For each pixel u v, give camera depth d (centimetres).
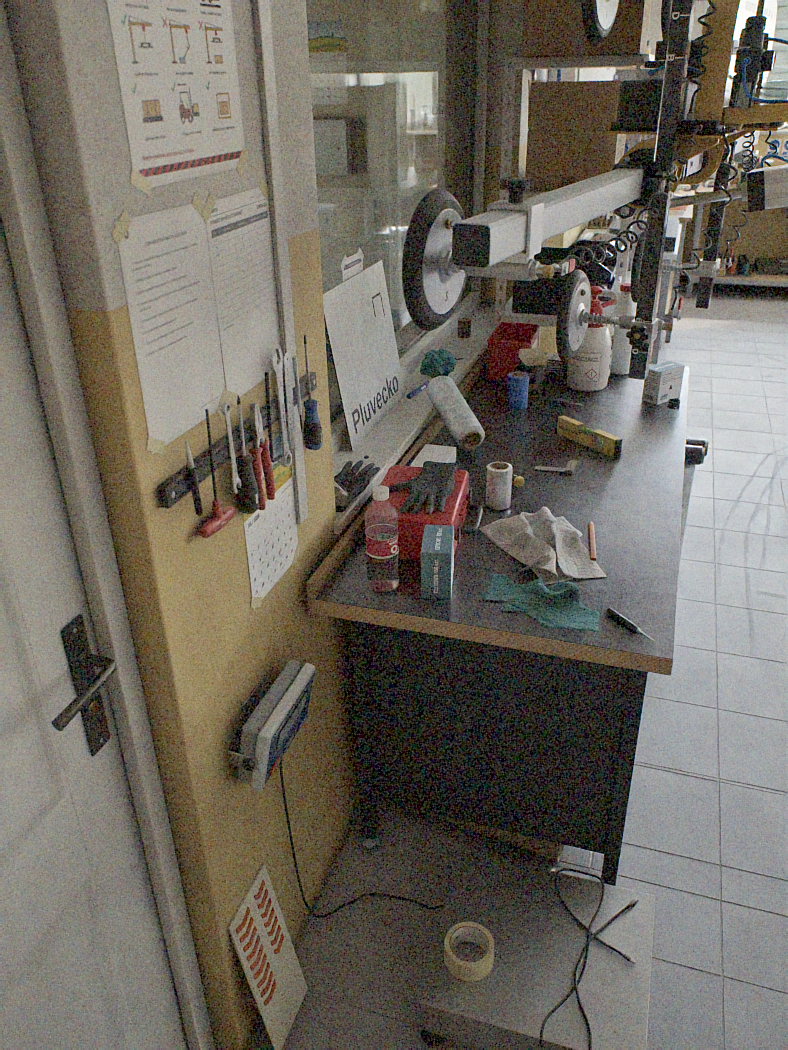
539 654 174.3
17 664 107.3
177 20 105.4
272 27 128.6
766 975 184.0
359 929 195.9
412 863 212.1
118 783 131.3
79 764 121.0
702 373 551.0
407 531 176.1
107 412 106.9
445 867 210.8
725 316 677.4
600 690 173.6
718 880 205.8
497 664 178.9
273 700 149.3
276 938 170.8
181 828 142.0
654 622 157.3
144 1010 148.4
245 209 127.8
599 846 193.3
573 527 190.8
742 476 410.1
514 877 191.2
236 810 153.0
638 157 190.8
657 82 192.3
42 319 98.0
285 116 136.4
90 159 93.6
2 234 94.6
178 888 147.9
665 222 189.5
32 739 111.7
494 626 157.3
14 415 99.9
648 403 261.4
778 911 197.9
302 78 140.4
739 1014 176.5
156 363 110.6
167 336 112.2
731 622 301.9
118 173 98.5
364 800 209.5
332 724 198.4
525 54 261.8
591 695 174.9
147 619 121.7
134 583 119.2
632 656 149.7
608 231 491.3
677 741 248.8
